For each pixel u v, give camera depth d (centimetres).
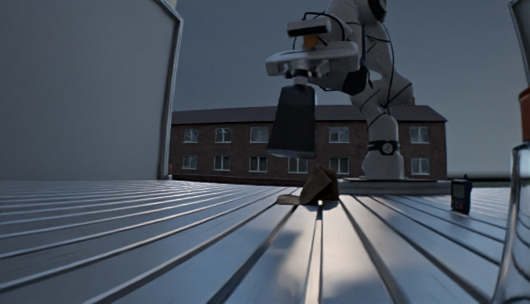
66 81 67.4
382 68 79.9
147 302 9.8
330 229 27.0
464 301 8.8
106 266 13.1
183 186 85.1
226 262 16.3
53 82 62.7
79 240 17.3
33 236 15.4
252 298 11.3
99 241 17.5
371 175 80.4
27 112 54.9
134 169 102.4
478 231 20.9
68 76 68.0
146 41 106.0
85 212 27.3
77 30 68.9
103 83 83.5
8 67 47.9
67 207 28.6
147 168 111.2
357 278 13.4
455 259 14.3
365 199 57.7
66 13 63.4
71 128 70.6
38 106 58.3
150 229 23.5
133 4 94.1
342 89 61.8
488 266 12.1
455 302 8.9
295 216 35.5
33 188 41.4
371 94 83.2
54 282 9.7
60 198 35.3
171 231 23.7
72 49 68.1
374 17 74.8
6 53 46.7
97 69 80.0
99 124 82.8
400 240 20.9
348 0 67.6
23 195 31.9
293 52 51.2
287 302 10.9
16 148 51.9
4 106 48.0
